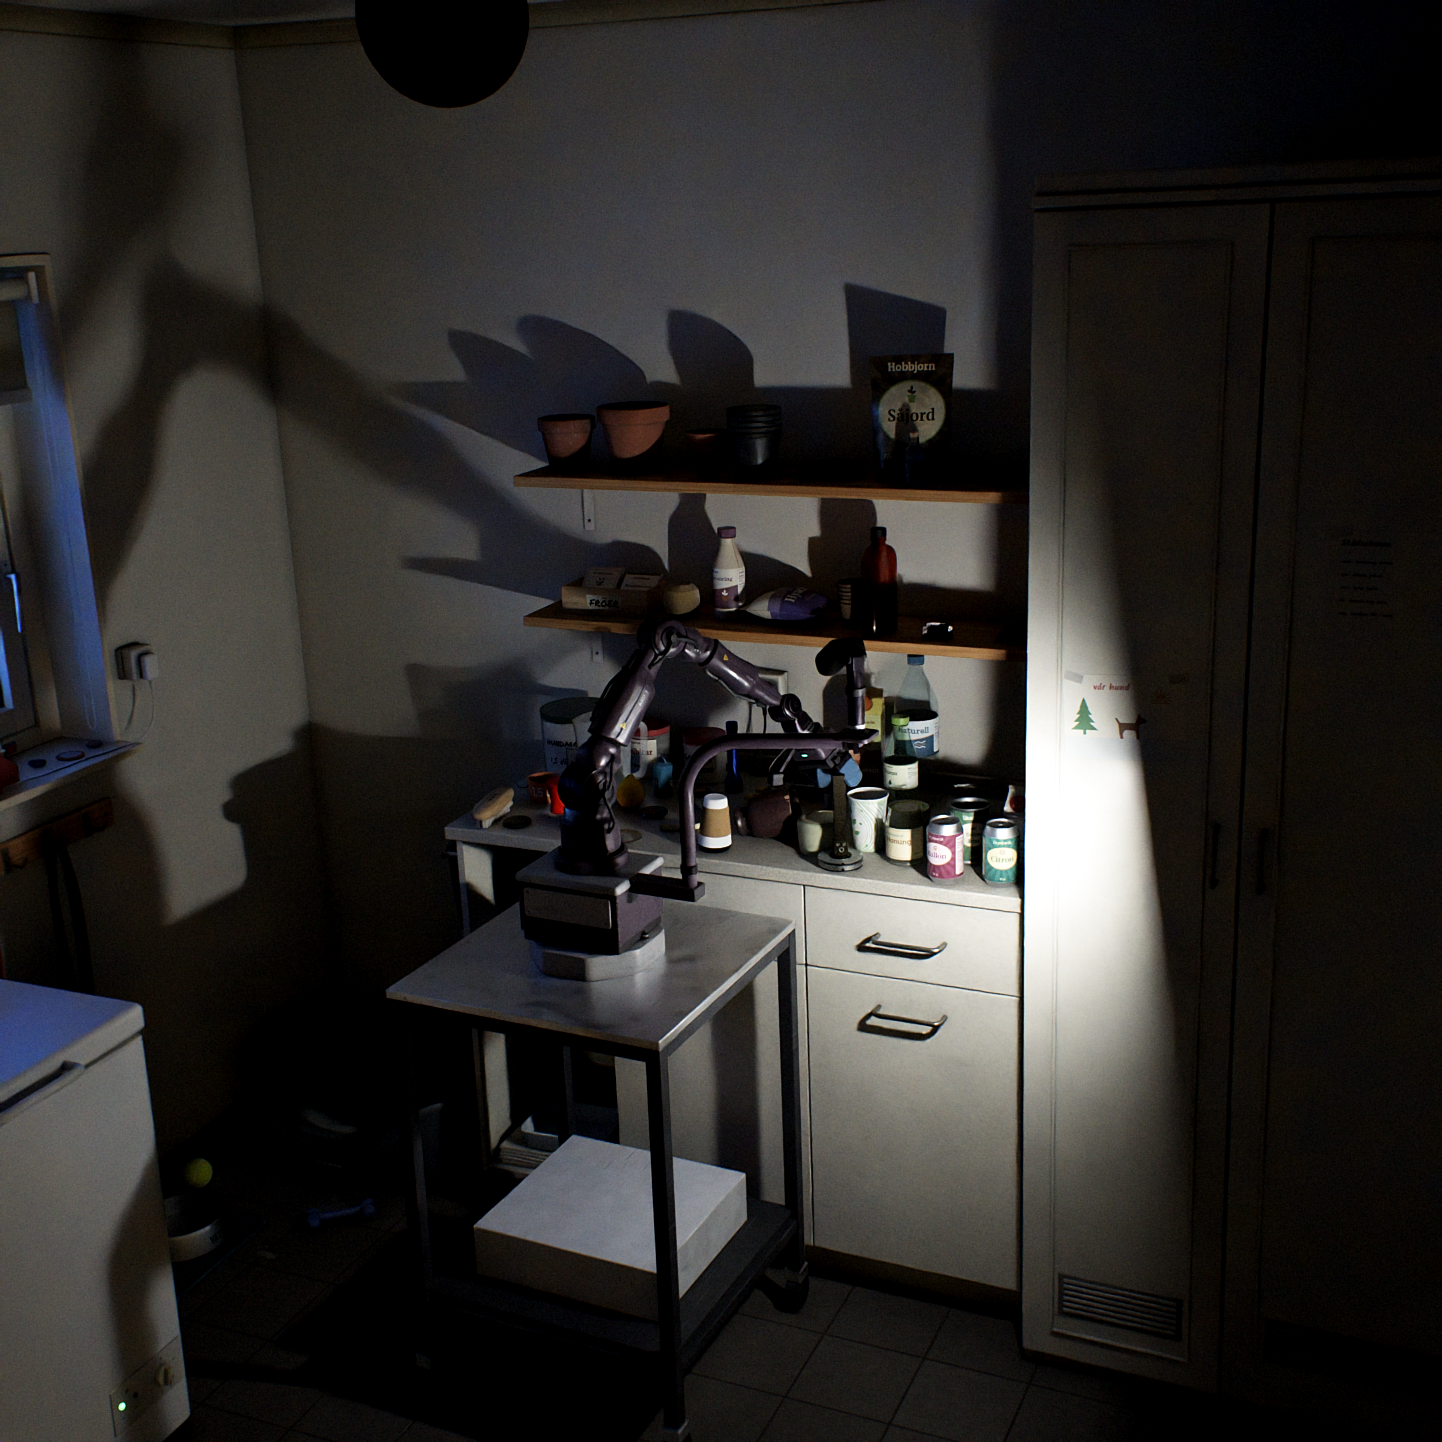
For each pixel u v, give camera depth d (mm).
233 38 4014
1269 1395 3230
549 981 3171
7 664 3765
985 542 3634
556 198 3815
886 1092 3478
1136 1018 3136
